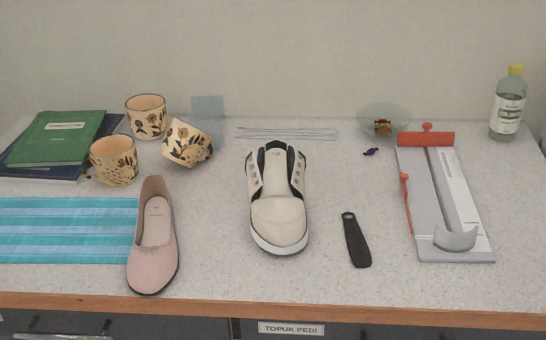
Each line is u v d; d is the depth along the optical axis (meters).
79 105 1.403
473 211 1.038
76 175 1.166
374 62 1.279
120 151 1.184
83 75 1.355
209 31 1.268
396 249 0.975
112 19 1.269
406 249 0.974
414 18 1.215
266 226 0.952
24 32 1.304
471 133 1.283
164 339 0.998
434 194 1.084
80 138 1.258
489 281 0.908
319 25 1.240
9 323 1.006
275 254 0.973
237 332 0.999
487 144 1.244
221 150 1.252
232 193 1.120
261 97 1.351
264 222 0.956
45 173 1.175
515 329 0.869
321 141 1.272
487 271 0.926
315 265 0.948
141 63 1.325
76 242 1.008
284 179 1.012
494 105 1.222
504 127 1.224
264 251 0.980
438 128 1.305
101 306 0.912
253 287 0.911
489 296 0.882
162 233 1.010
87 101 1.395
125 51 1.311
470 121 1.328
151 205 1.073
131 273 0.905
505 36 1.222
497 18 1.201
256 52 1.287
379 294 0.891
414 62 1.271
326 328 0.948
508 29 1.213
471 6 1.191
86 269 0.955
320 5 1.215
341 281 0.916
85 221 1.056
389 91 1.316
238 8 1.233
